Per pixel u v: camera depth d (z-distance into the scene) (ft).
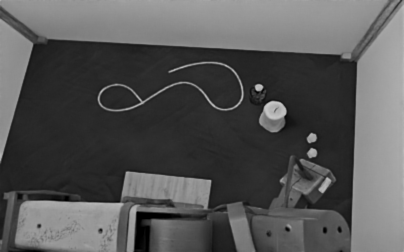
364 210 2.424
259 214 1.143
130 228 1.122
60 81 3.244
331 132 2.863
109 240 1.164
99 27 3.011
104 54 3.268
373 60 2.576
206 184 2.831
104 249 1.168
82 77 3.231
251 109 2.983
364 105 2.673
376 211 2.205
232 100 3.022
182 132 2.996
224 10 2.526
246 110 2.986
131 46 3.259
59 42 3.352
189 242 1.037
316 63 3.027
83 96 3.181
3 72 3.021
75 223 1.270
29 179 3.033
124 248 1.109
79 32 3.153
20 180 3.040
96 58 3.266
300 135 2.883
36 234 1.337
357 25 2.529
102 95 3.163
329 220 1.059
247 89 3.033
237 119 2.974
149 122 3.050
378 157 2.270
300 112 2.932
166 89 3.112
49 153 3.075
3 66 3.014
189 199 2.815
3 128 3.095
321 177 1.319
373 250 2.185
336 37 2.734
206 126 2.987
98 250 1.182
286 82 3.012
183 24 2.797
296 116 2.927
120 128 3.064
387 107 2.208
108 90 3.169
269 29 2.725
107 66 3.232
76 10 2.762
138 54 3.230
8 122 3.150
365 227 2.369
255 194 2.801
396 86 2.102
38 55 3.340
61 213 1.313
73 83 3.225
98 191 2.942
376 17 2.392
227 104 3.017
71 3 2.664
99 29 3.049
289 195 1.357
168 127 3.020
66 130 3.113
